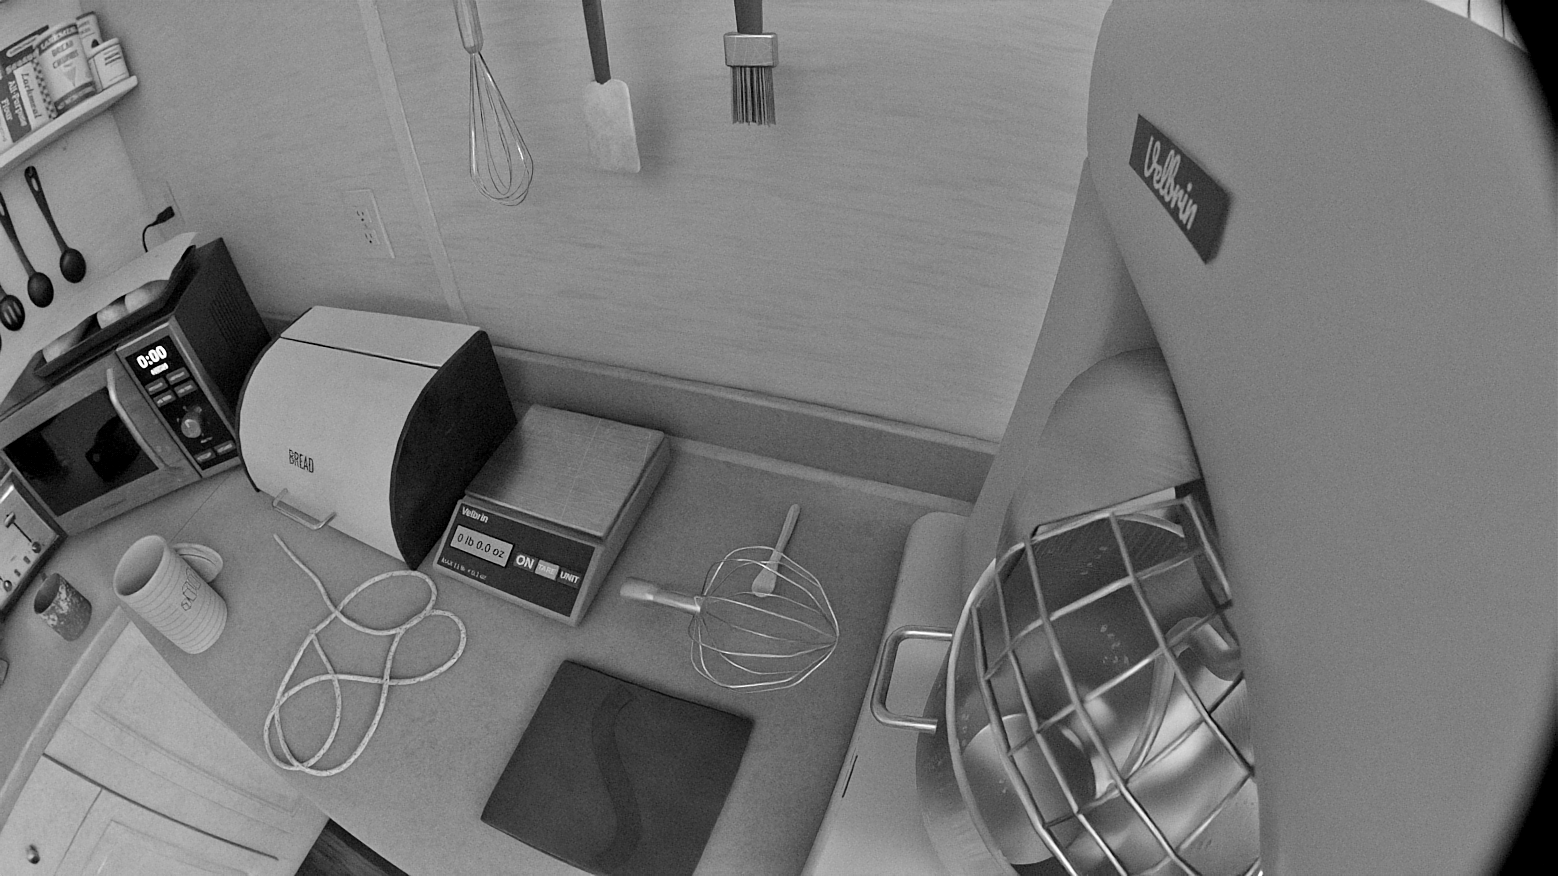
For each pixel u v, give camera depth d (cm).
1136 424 17.6
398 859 43.7
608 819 45.8
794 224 54.5
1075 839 32.1
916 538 59.1
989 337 53.2
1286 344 7.4
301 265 91.8
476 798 48.5
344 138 67.9
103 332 66.0
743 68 39.5
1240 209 9.1
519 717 54.7
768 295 61.4
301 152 72.6
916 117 42.3
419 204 71.0
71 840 51.2
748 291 62.1
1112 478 16.9
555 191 62.6
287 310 104.2
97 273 94.3
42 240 78.0
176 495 83.9
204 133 77.4
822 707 52.2
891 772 42.2
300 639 62.5
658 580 65.2
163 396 72.1
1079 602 14.8
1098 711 37.9
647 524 71.0
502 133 59.5
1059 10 30.3
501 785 48.3
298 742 52.6
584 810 46.5
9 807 39.8
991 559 46.7
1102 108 20.2
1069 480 18.3
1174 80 12.1
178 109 75.4
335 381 70.7
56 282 84.4
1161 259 14.6
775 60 38.0
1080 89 33.8
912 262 51.8
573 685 55.4
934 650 49.7
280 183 79.1
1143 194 15.8
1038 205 42.3
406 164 67.0
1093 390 21.2
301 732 53.5
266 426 73.5
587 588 61.2
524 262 71.8
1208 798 23.8
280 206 83.0
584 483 68.5
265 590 68.2
